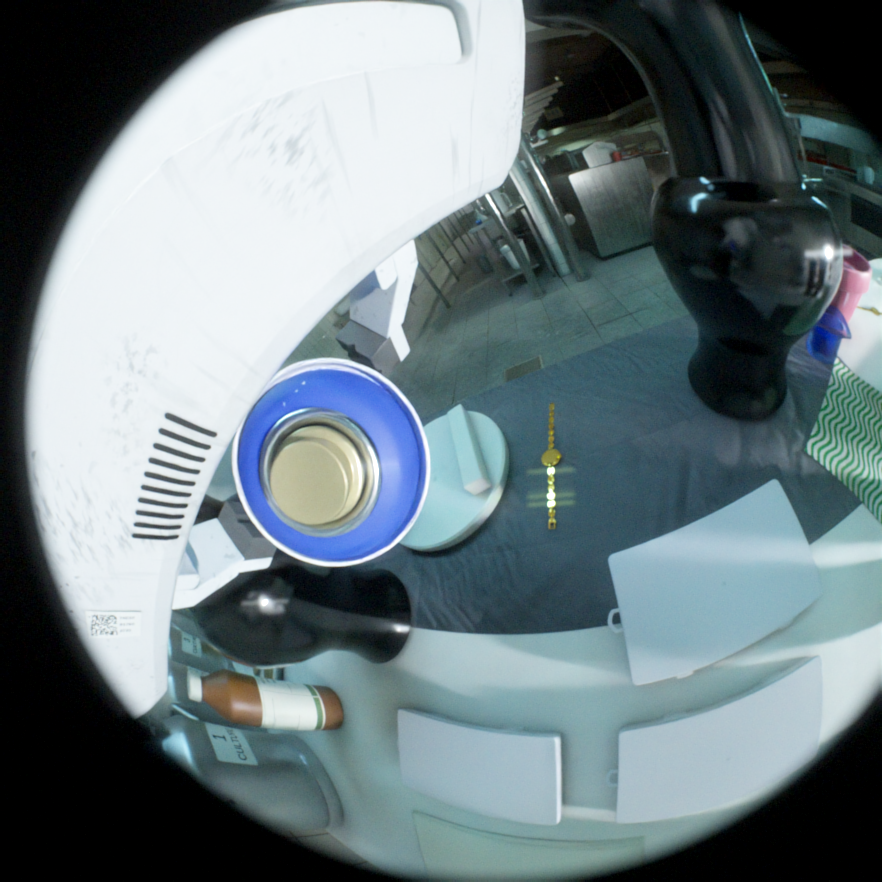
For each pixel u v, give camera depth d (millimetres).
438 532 322
